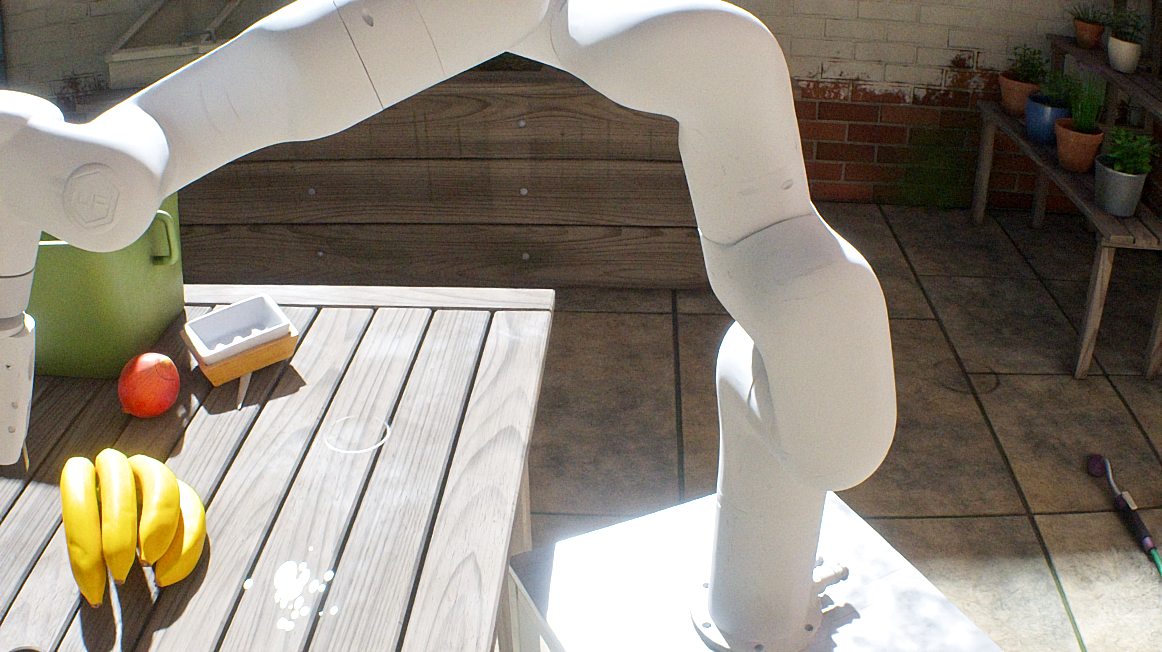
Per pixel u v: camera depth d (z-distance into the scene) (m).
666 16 0.588
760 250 0.684
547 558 1.020
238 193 2.916
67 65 3.496
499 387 1.141
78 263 1.058
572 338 2.755
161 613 0.808
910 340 2.742
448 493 0.973
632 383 2.554
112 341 1.120
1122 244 2.355
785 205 0.698
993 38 3.316
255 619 0.810
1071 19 3.250
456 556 0.891
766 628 0.892
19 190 0.524
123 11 3.393
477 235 2.950
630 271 2.983
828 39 3.369
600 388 2.533
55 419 1.069
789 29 3.358
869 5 3.297
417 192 2.895
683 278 2.985
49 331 1.112
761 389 0.760
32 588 0.816
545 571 1.003
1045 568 1.902
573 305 2.922
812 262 0.654
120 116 0.585
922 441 2.316
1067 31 3.273
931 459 2.252
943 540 2.000
